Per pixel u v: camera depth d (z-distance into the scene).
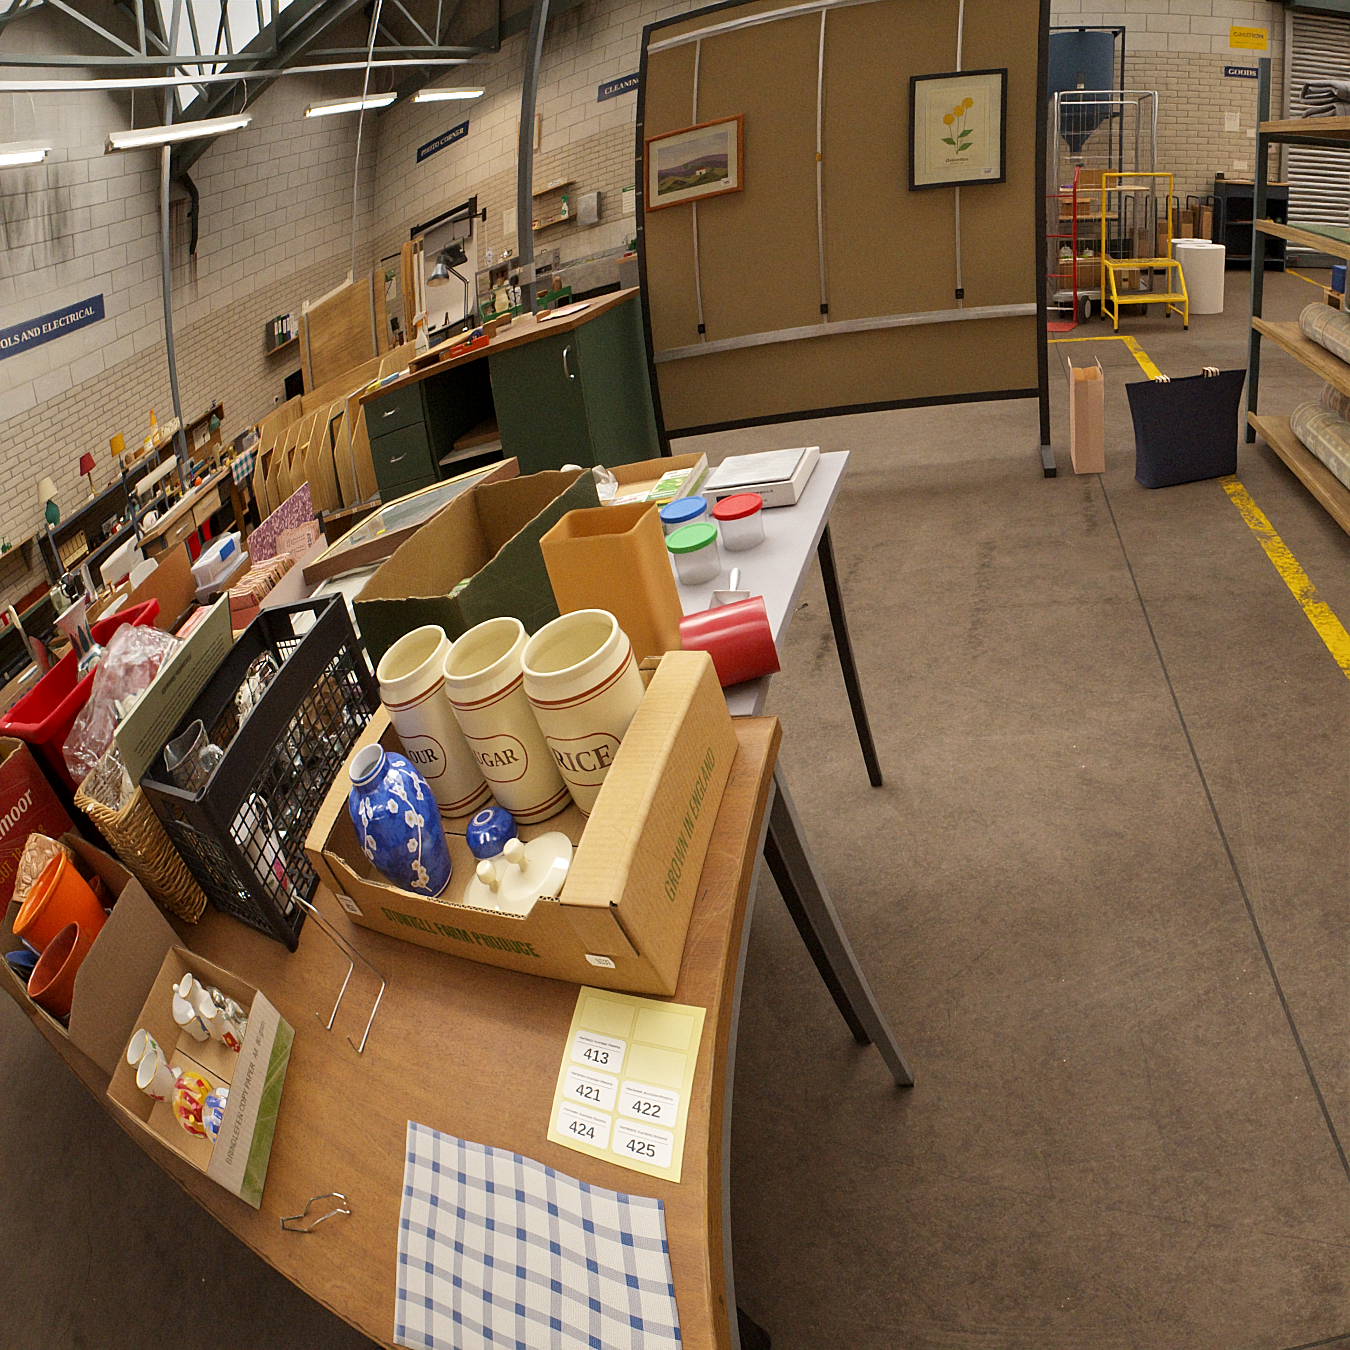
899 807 1.605
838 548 2.605
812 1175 0.871
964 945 1.317
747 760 0.682
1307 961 1.318
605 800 0.473
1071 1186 0.930
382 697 0.454
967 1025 1.171
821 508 1.169
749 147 2.464
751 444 3.537
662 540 0.784
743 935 0.563
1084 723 1.878
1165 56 7.345
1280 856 1.538
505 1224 0.212
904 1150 0.947
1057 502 2.942
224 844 0.207
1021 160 2.774
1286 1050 1.158
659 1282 0.239
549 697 0.498
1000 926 1.362
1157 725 1.881
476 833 0.483
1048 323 5.666
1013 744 1.803
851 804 1.599
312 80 2.309
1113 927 1.377
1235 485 3.110
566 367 2.134
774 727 0.728
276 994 0.218
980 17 2.449
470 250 5.987
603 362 2.380
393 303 5.740
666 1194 0.304
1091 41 6.489
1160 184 8.045
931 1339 0.660
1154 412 2.968
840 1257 0.753
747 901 0.593
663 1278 0.244
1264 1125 1.036
